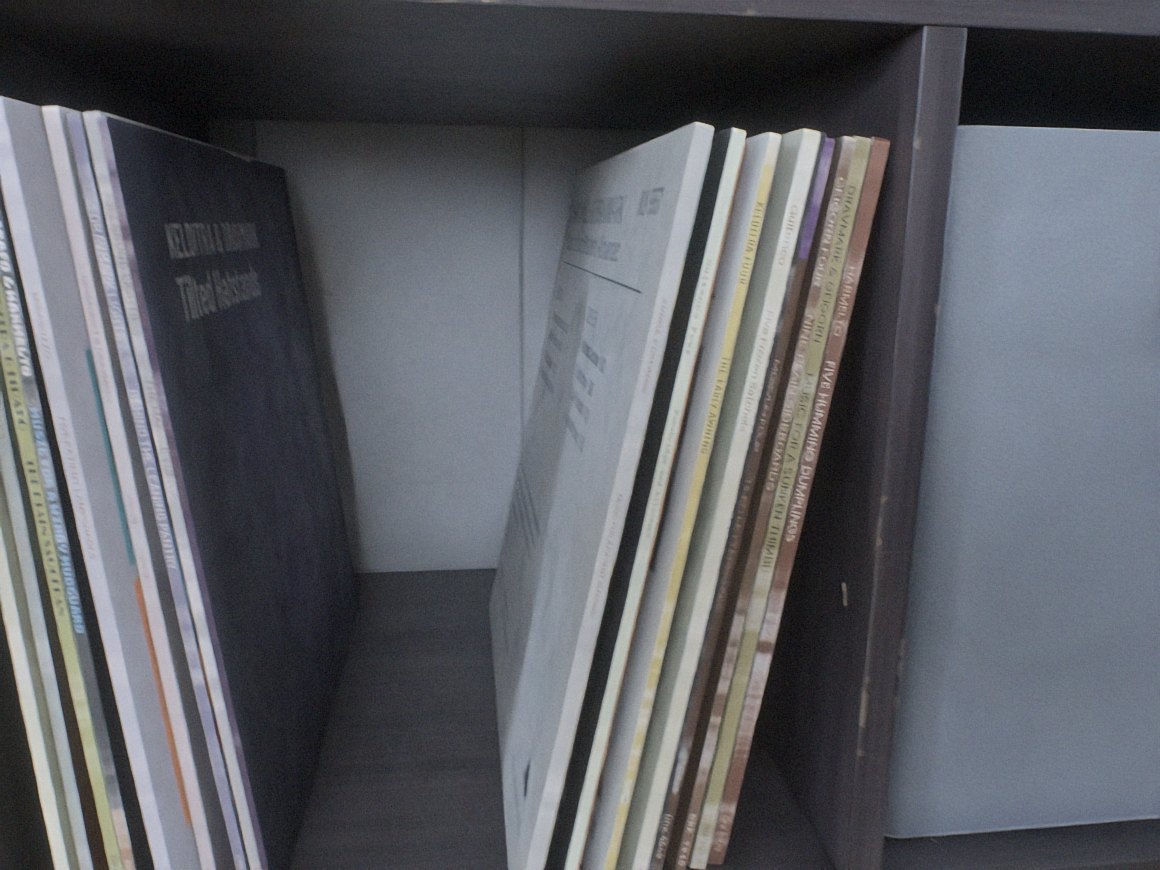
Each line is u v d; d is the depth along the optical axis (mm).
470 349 723
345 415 723
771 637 380
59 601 337
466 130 686
